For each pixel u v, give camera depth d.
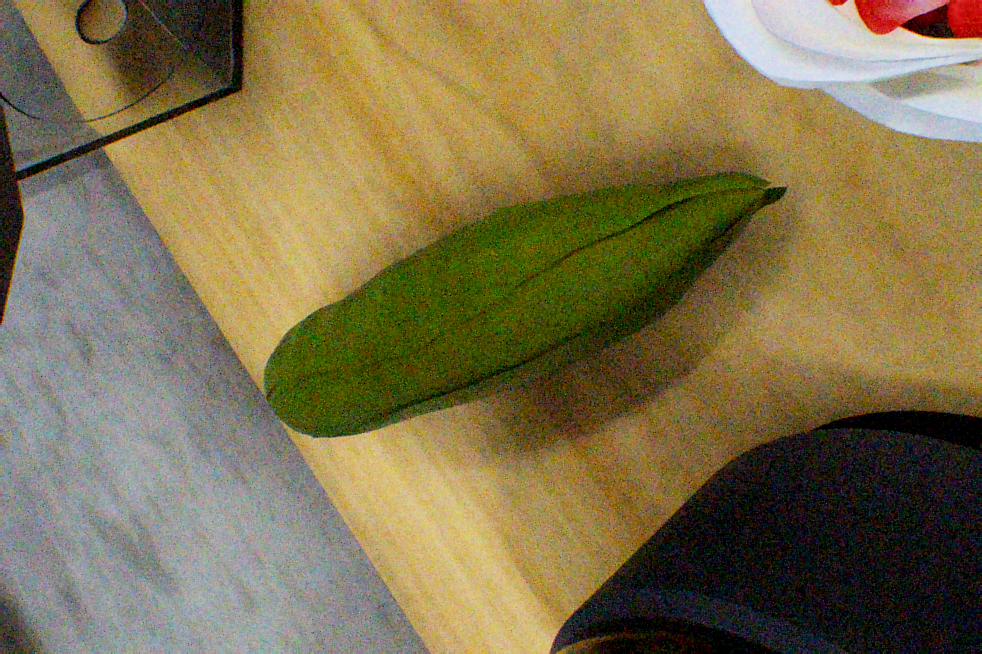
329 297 0.336
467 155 0.253
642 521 0.268
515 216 0.215
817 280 0.195
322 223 0.318
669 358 0.233
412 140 0.267
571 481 0.283
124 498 0.381
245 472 0.401
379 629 0.402
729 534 0.172
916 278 0.180
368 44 0.262
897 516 0.160
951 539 0.154
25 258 0.394
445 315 0.224
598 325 0.204
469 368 0.228
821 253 0.192
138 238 0.413
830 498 0.168
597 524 0.283
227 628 0.380
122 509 0.379
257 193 0.340
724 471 0.202
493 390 0.235
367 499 0.385
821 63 0.114
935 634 0.142
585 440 0.270
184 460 0.393
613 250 0.193
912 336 0.185
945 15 0.113
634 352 0.241
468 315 0.219
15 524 0.364
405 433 0.340
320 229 0.321
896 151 0.172
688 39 0.192
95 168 0.415
